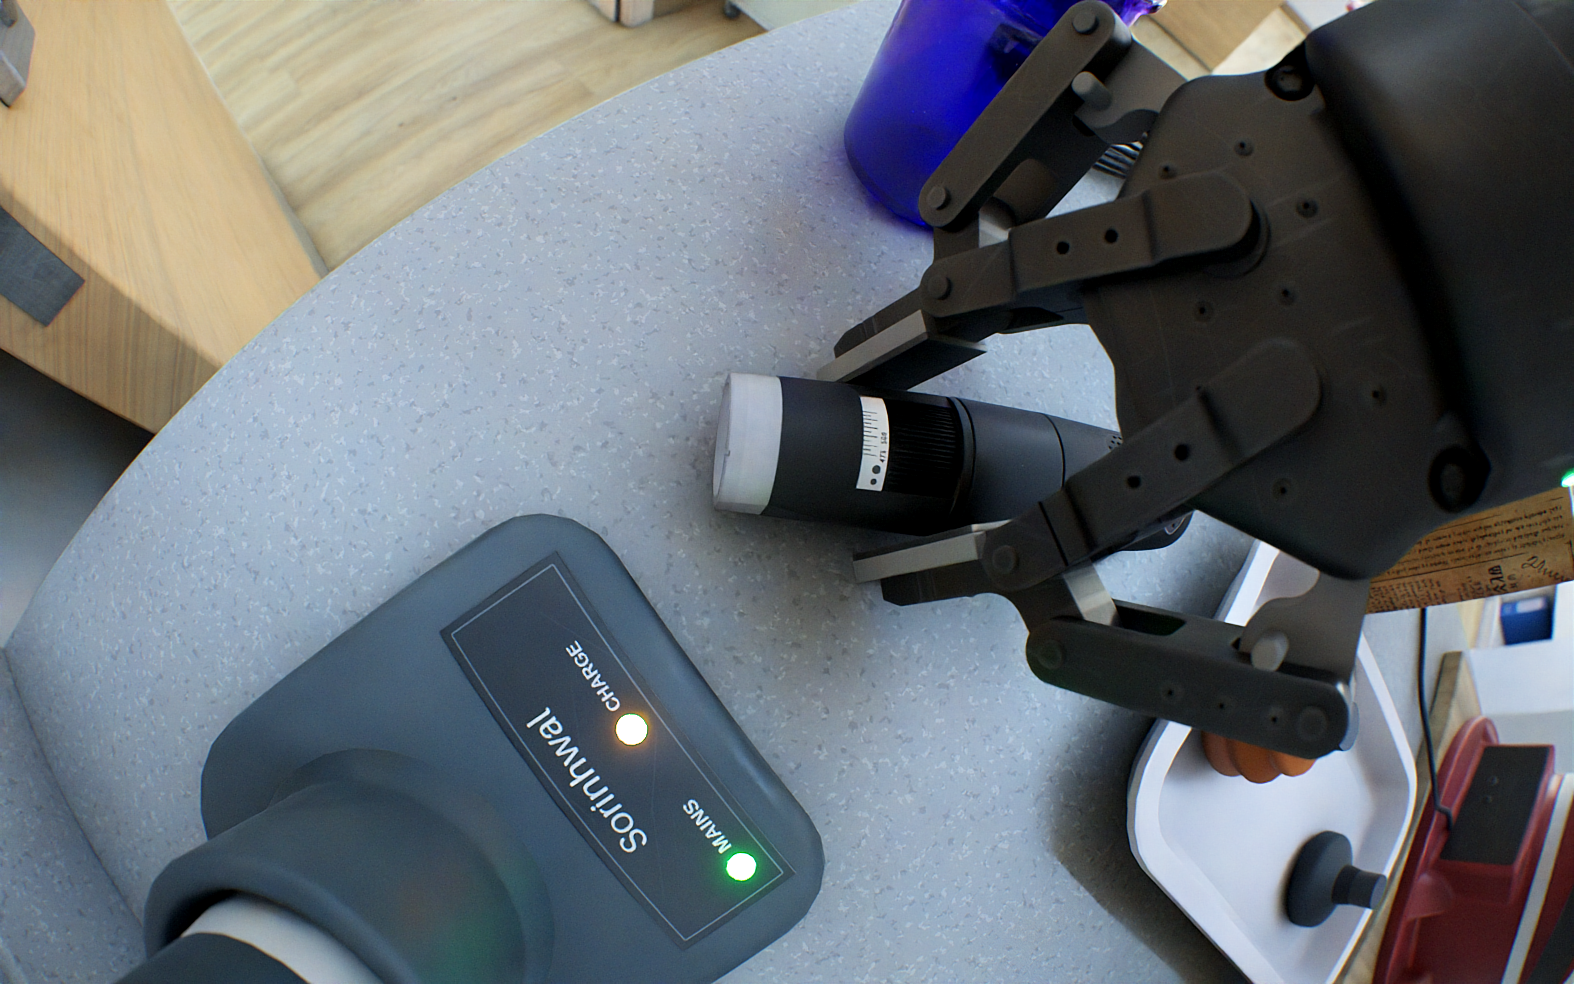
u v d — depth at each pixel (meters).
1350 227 0.057
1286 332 0.068
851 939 0.140
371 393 0.145
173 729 0.114
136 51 0.205
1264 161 0.066
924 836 0.149
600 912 0.110
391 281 0.152
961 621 0.163
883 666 0.157
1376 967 0.153
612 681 0.121
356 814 0.083
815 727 0.150
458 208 0.160
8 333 0.083
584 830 0.113
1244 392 0.069
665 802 0.117
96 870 0.090
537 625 0.120
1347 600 0.067
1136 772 0.142
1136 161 0.085
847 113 0.194
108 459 0.259
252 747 0.101
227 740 0.100
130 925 0.089
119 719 0.109
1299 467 0.069
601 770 0.116
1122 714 0.168
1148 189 0.077
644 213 0.170
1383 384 0.057
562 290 0.161
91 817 0.097
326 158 1.061
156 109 0.223
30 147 0.067
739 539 0.156
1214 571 0.186
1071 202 0.206
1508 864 0.111
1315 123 0.057
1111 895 0.155
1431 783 0.173
